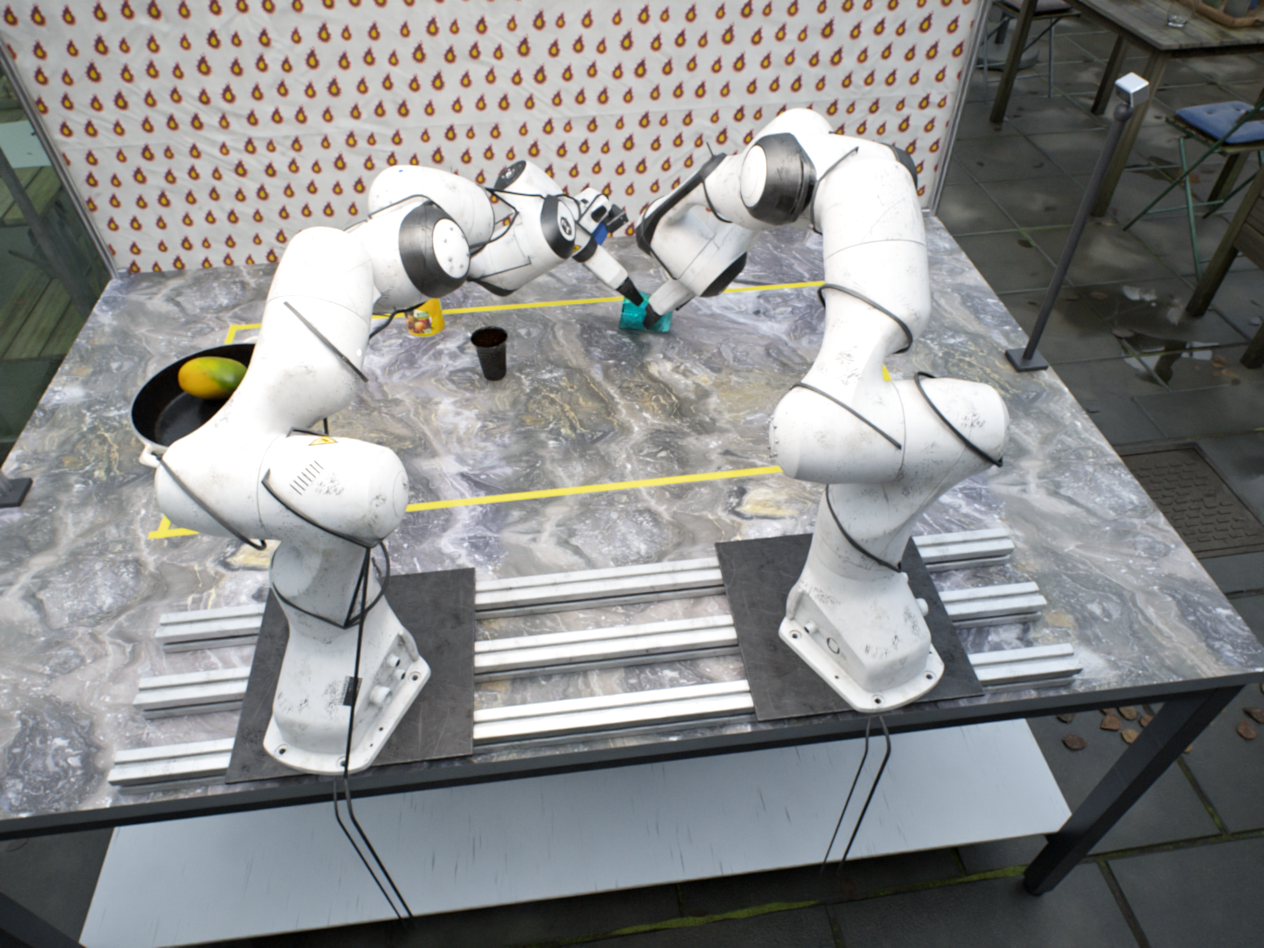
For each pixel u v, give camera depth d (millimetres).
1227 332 3155
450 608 1178
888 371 1606
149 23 1559
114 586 1275
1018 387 1567
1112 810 1473
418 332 1701
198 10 1554
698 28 1676
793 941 1727
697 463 1440
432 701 1077
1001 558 1263
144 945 1525
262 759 1025
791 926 1747
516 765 1083
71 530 1356
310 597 924
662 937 1737
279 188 1804
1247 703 2083
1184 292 3344
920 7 1697
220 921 1552
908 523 959
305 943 1738
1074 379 2976
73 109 1647
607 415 1531
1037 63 5072
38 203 2327
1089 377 2982
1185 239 3626
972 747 1765
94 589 1271
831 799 1693
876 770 1734
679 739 1086
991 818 1660
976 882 1801
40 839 1898
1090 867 1818
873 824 1656
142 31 1567
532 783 1727
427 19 1608
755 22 1681
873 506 969
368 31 1611
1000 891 1787
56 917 1782
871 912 1763
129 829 1674
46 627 1224
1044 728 2046
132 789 1036
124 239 1843
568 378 1608
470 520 1357
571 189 1882
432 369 1635
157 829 1673
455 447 1478
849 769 1736
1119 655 1161
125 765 1037
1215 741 2015
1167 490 2594
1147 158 4173
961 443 875
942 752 1759
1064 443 1459
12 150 2569
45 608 1248
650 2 1633
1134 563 1272
